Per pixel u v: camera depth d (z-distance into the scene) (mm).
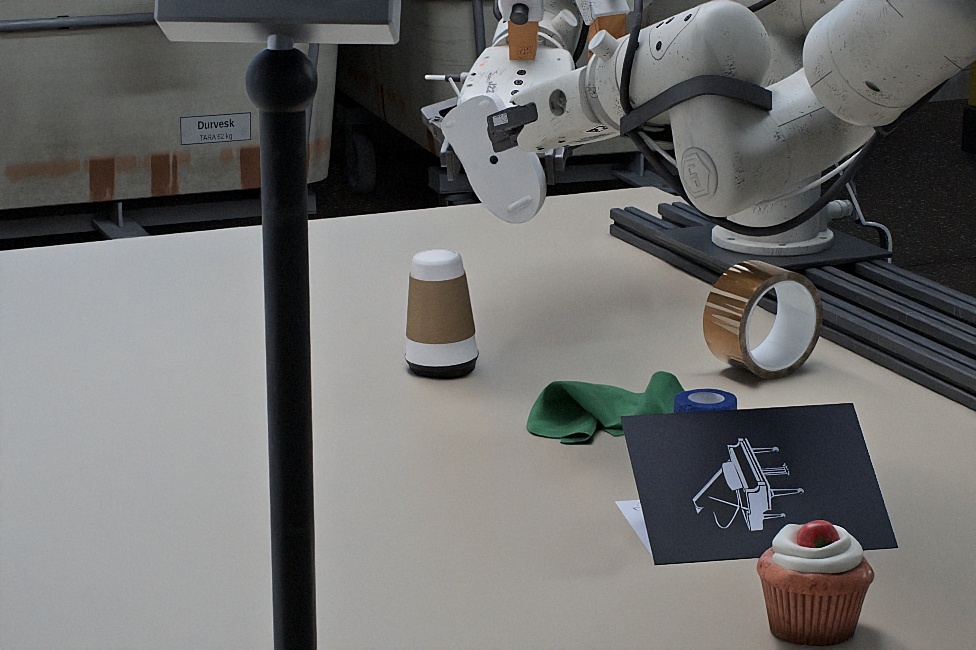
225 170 4545
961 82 7153
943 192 5853
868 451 1775
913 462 1750
